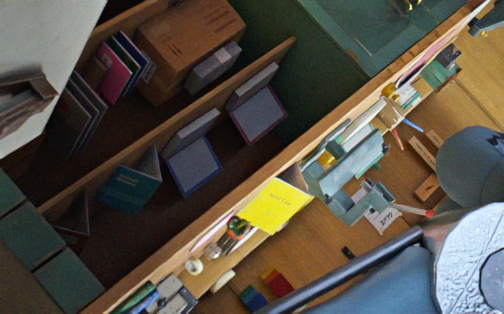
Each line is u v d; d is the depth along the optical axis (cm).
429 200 434.5
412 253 11.8
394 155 439.3
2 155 142.7
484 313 11.4
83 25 125.8
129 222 354.8
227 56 371.1
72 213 322.6
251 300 360.2
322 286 11.8
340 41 367.6
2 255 112.2
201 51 360.7
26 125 140.1
